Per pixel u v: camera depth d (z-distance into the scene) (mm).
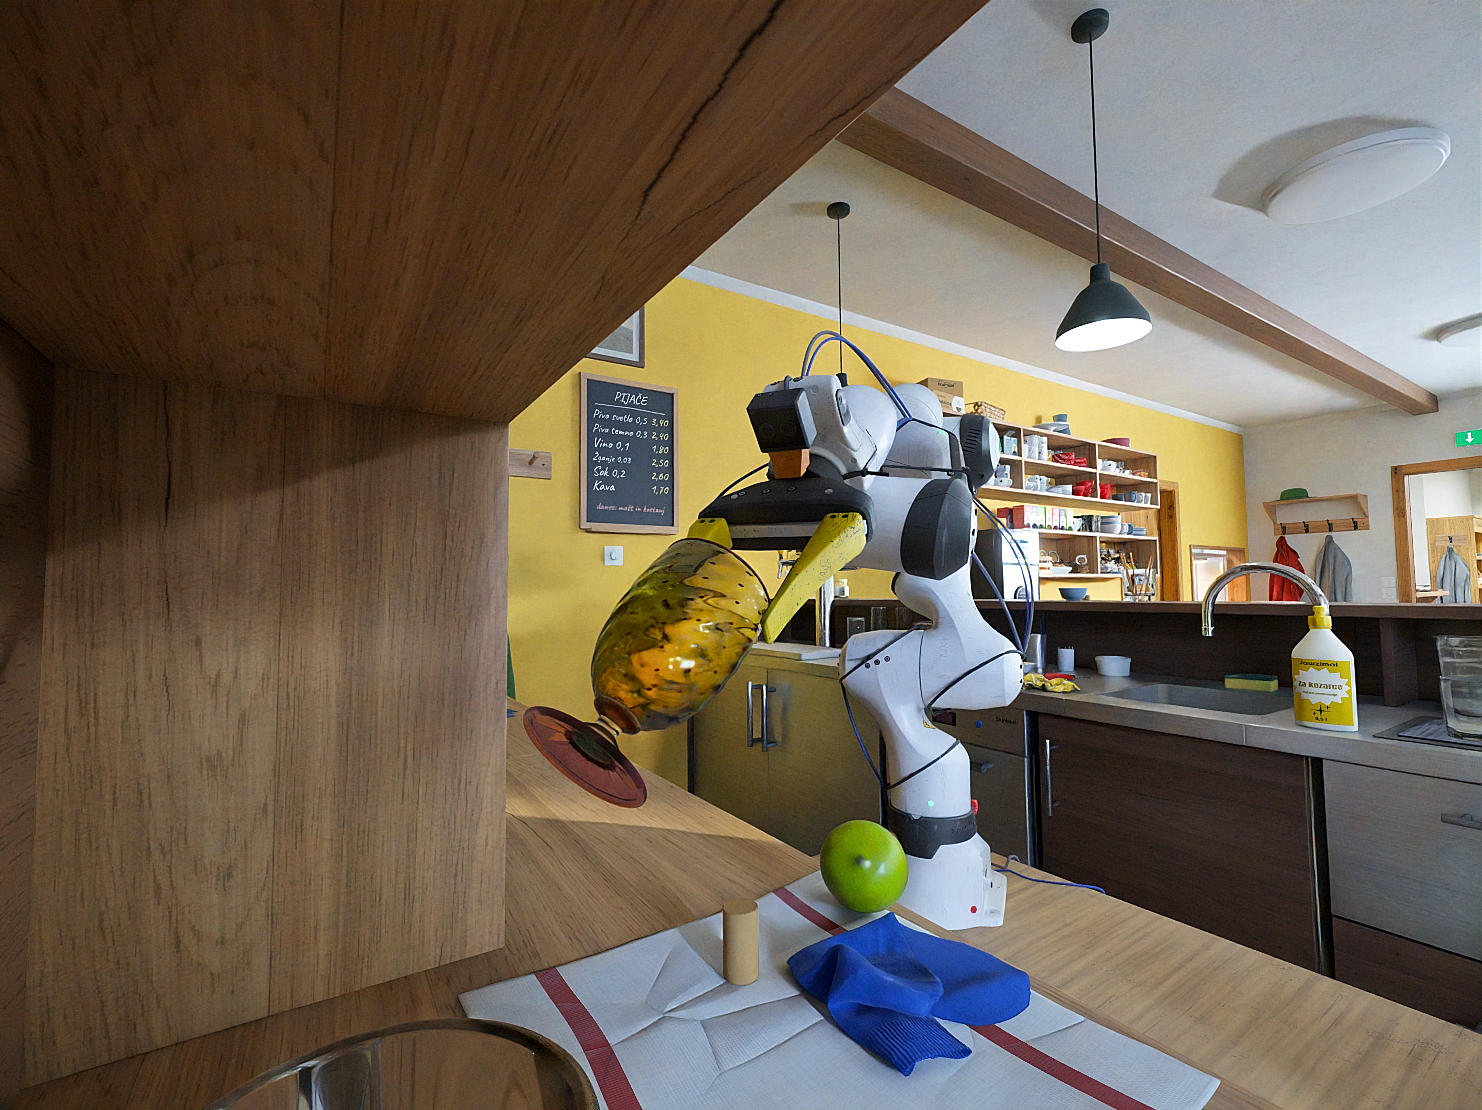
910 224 2708
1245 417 5897
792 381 537
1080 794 1457
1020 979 409
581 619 2712
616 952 453
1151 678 1772
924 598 955
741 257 2963
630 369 2889
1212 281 3093
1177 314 3637
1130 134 2182
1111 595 4945
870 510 471
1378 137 2189
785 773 2364
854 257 2974
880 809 1969
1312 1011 692
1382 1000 710
